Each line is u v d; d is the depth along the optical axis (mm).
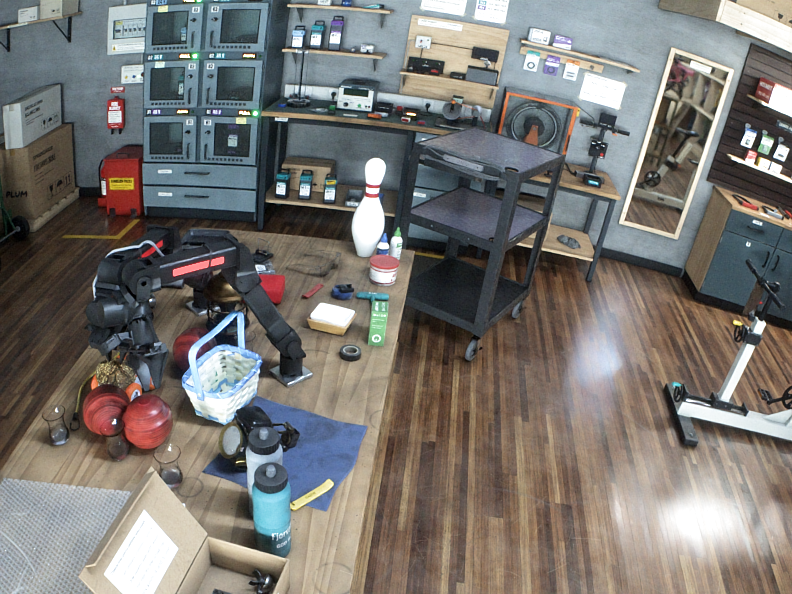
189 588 1155
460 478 2812
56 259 3685
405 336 3516
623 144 4161
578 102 3963
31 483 1308
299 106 3719
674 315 4348
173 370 1660
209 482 1408
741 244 4196
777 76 3549
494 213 3308
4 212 3656
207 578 1229
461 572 2463
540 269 4437
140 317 1252
